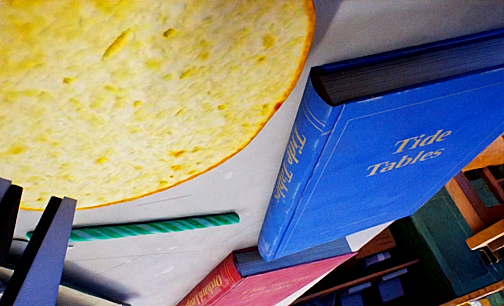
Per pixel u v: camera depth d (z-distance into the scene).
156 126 0.133
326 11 0.146
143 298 0.393
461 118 0.217
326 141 0.187
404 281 3.198
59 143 0.124
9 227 0.073
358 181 0.247
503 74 0.188
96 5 0.088
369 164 0.229
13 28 0.087
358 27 0.159
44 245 0.065
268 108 0.146
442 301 2.868
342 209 0.286
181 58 0.111
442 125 0.216
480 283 2.838
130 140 0.134
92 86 0.108
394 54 0.180
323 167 0.210
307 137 0.187
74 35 0.093
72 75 0.103
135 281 0.339
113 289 0.337
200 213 0.263
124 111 0.121
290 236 0.300
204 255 0.343
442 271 2.825
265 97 0.140
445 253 2.906
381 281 2.994
